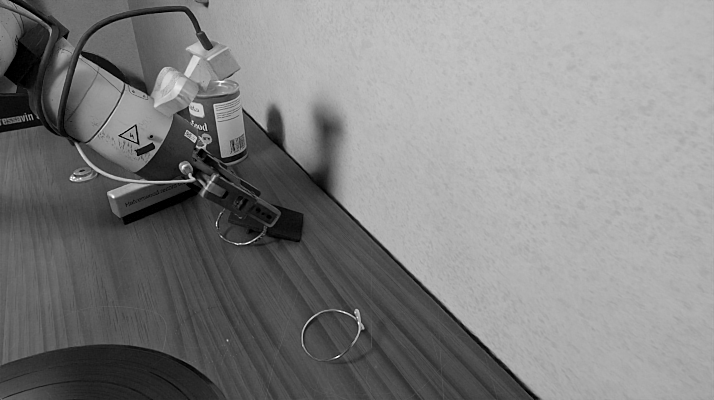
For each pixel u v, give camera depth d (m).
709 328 0.291
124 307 0.518
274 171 0.768
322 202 0.688
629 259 0.326
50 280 0.556
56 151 0.840
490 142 0.415
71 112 0.468
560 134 0.350
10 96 1.952
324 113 0.692
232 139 0.771
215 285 0.545
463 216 0.472
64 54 0.470
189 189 0.696
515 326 0.445
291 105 0.796
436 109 0.468
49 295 0.535
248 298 0.527
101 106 0.477
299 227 0.628
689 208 0.284
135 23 2.276
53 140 0.879
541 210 0.383
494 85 0.394
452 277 0.514
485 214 0.443
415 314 0.503
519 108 0.378
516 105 0.379
